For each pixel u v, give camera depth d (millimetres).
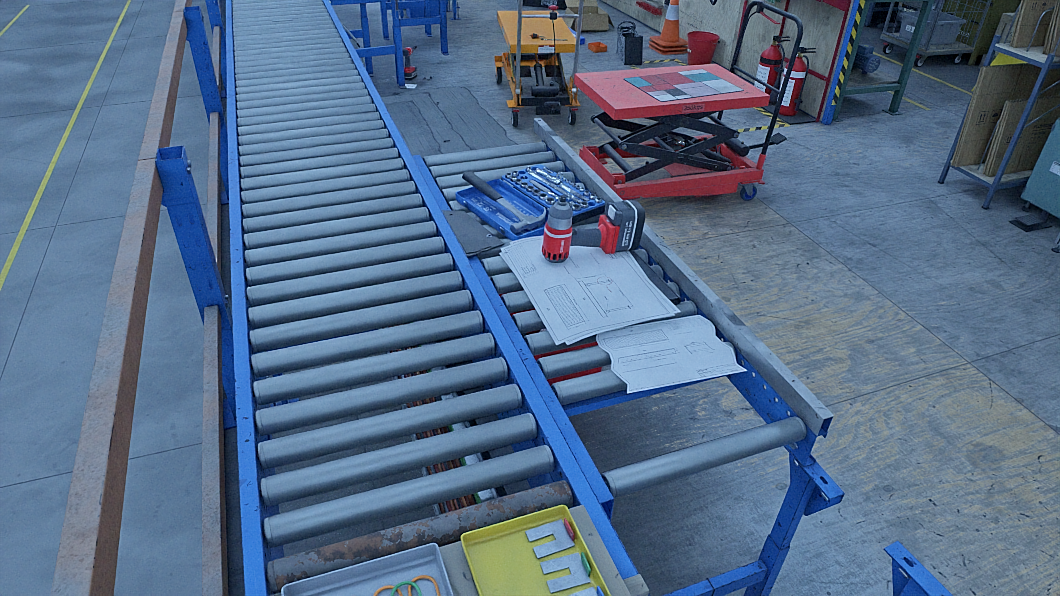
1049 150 3661
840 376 2682
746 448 1331
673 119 3416
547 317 1612
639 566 1983
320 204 1958
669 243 3455
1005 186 3845
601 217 1799
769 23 5192
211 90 3318
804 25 4854
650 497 2185
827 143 4585
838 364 2740
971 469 2310
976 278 3292
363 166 2132
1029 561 2017
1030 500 2205
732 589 1605
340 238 1778
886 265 3359
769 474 2274
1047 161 3683
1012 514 2158
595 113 4865
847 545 2056
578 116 4807
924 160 4426
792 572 1978
